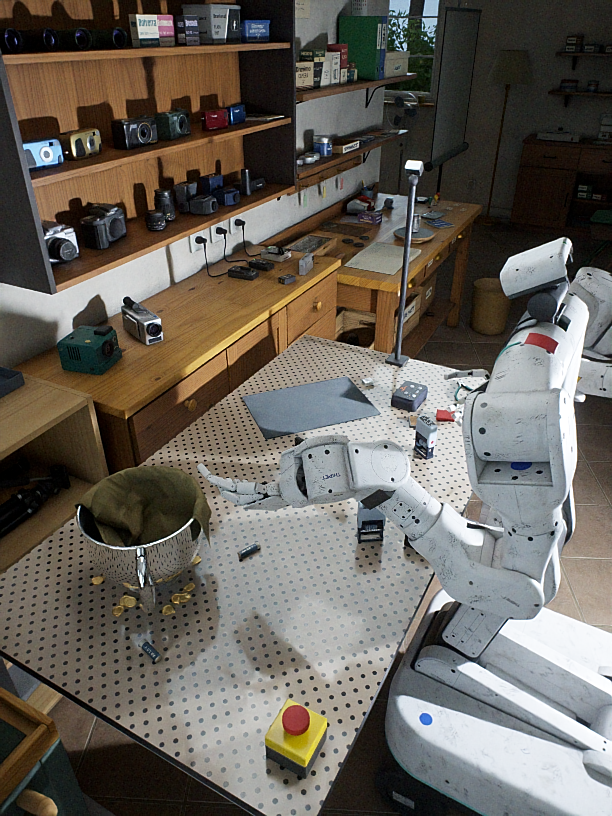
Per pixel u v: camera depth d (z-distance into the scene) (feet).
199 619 3.630
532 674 4.907
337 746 2.990
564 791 4.041
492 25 18.259
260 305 7.044
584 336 3.829
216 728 3.067
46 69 5.292
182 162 7.166
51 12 5.202
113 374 5.654
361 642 3.494
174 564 3.534
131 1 5.928
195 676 3.312
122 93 6.108
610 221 14.877
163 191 6.434
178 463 4.924
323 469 3.047
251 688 3.252
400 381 6.054
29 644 3.485
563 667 4.714
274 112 7.744
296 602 3.736
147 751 5.493
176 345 6.165
